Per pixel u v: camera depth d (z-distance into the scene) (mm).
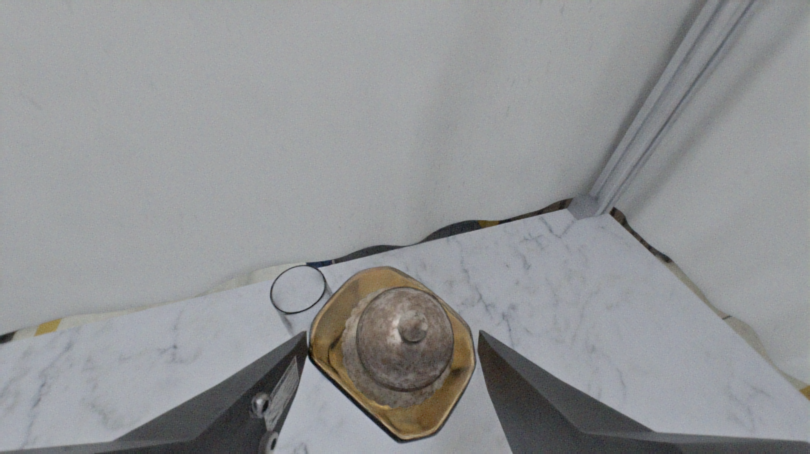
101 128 306
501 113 450
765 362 434
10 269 390
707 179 468
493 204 593
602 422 66
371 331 88
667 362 434
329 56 322
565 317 481
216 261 489
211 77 306
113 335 465
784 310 427
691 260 523
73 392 411
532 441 81
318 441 373
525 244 583
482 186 559
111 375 426
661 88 454
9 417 392
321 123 369
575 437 65
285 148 376
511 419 91
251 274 1439
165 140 339
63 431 381
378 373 87
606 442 57
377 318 89
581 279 529
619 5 367
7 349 451
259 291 516
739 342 453
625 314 484
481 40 363
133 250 409
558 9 352
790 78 365
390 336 85
